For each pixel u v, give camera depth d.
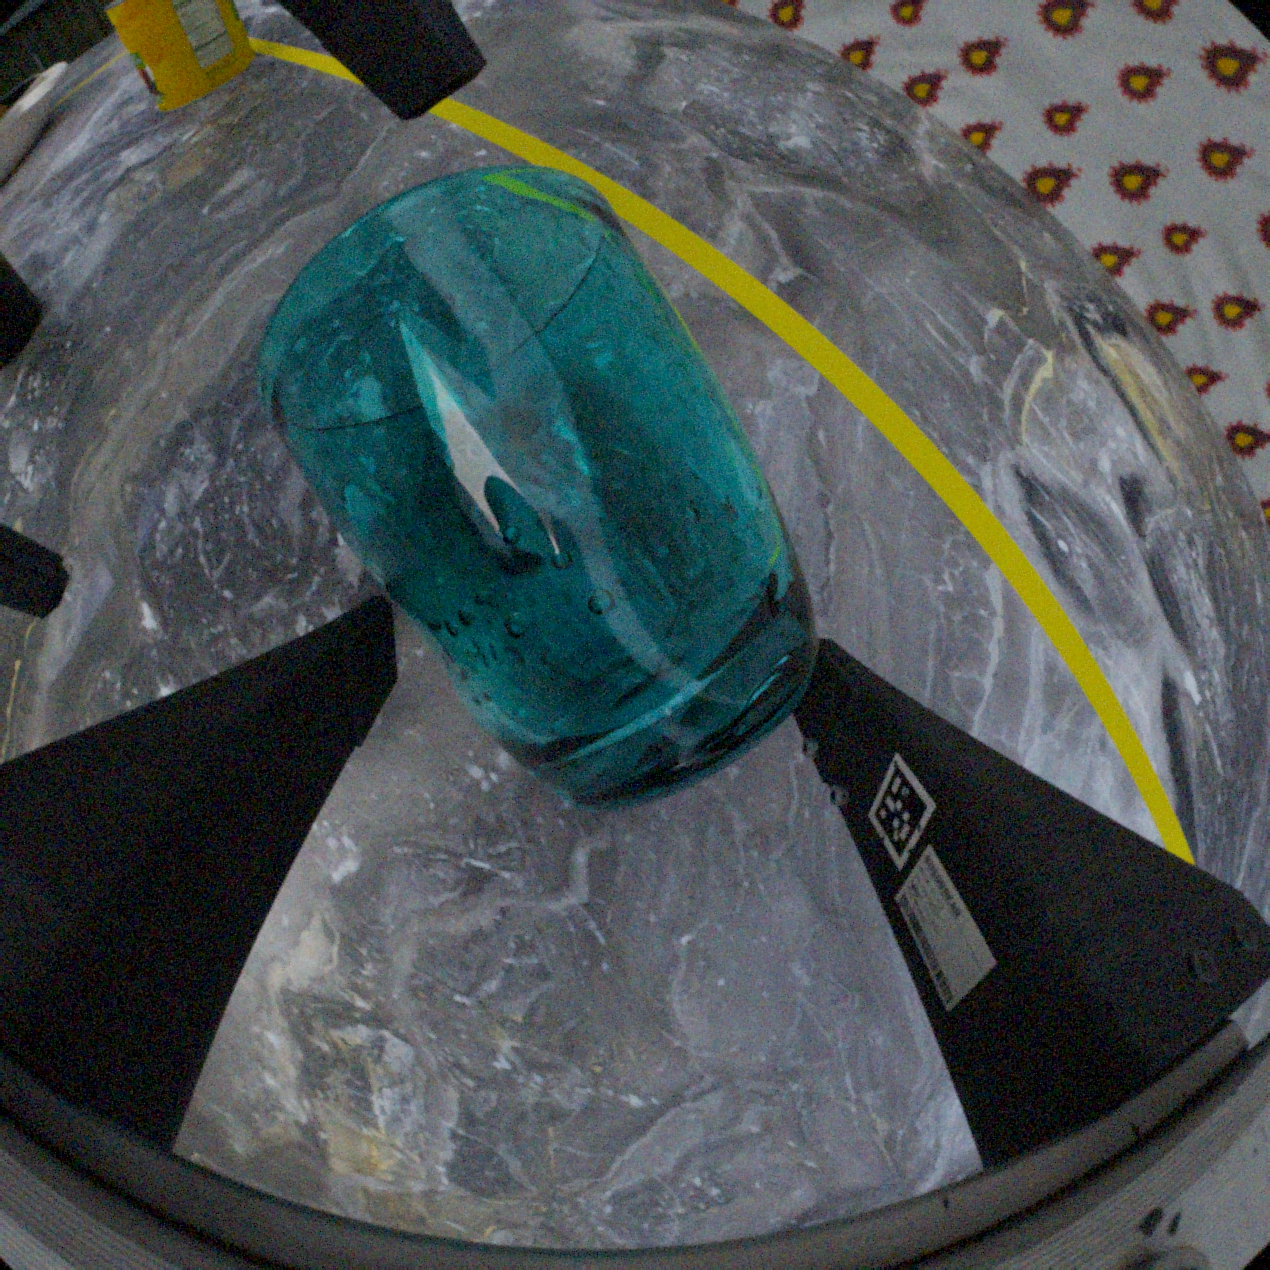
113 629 0.122
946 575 0.149
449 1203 0.109
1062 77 0.116
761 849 0.134
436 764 0.128
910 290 0.164
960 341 0.163
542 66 0.167
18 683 0.114
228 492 0.131
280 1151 0.104
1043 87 0.129
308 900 0.120
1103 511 0.162
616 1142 0.118
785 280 0.157
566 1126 0.118
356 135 0.153
